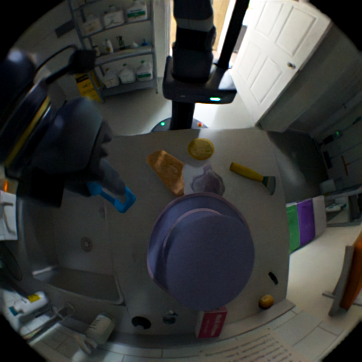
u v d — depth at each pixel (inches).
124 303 10.65
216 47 72.55
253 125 58.62
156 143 14.21
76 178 3.16
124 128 53.55
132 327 9.36
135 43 37.91
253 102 53.44
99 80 46.29
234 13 6.73
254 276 11.73
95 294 10.85
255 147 15.02
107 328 7.18
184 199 12.98
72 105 2.27
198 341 7.93
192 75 14.56
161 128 43.17
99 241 18.97
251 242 8.09
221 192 13.51
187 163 13.93
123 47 37.03
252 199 13.57
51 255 15.47
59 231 18.39
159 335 9.17
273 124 53.15
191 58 12.43
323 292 7.29
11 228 8.34
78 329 6.49
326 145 55.07
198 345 7.41
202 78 15.34
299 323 5.32
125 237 11.95
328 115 40.50
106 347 5.45
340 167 46.03
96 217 19.80
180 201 12.90
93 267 17.77
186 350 6.76
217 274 7.53
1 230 5.87
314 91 26.67
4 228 6.68
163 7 20.16
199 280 7.39
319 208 27.81
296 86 29.62
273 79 35.34
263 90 43.69
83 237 18.74
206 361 4.78
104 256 18.49
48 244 15.62
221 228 8.20
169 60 16.97
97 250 18.58
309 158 58.36
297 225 26.28
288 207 27.11
